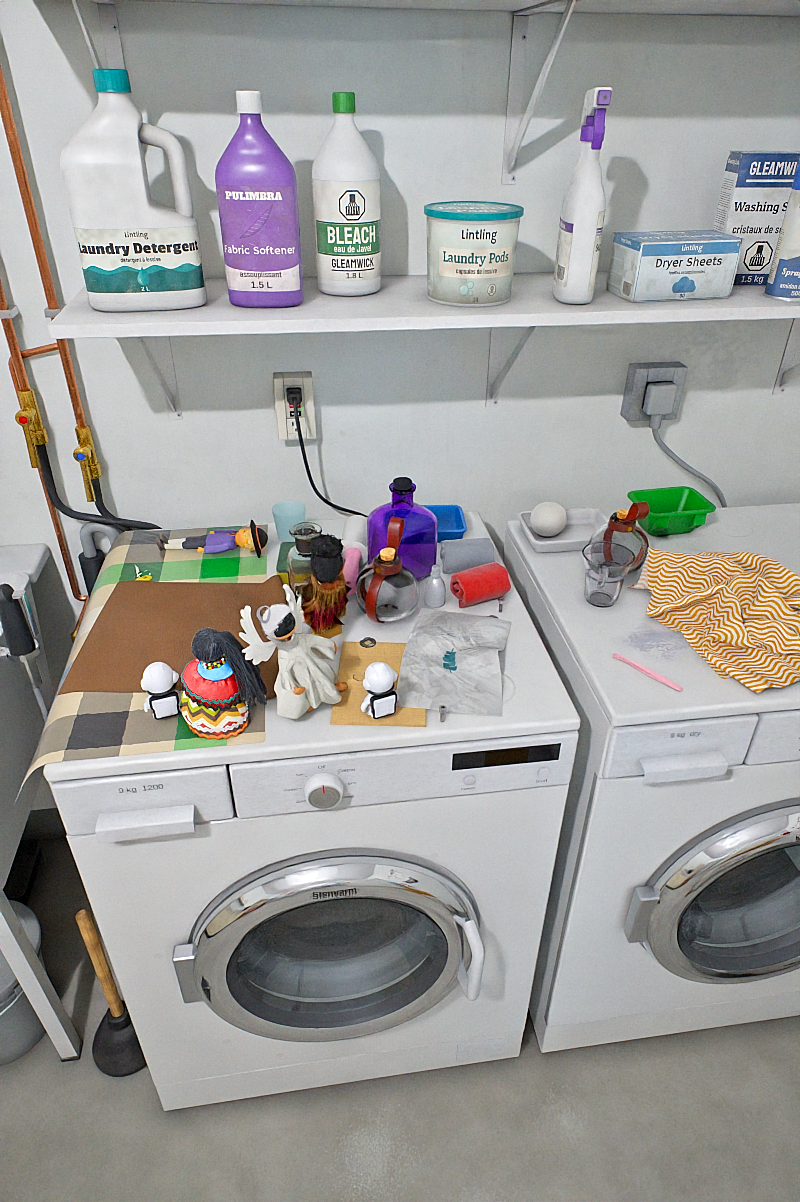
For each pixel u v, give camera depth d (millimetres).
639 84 1231
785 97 1273
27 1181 1359
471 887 1190
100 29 1098
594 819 1141
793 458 1662
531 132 1246
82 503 1484
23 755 1347
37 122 1146
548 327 1426
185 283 1087
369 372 1423
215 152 1198
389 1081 1498
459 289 1126
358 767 1003
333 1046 1393
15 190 1189
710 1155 1402
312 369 1405
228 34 1121
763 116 1284
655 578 1278
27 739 1369
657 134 1275
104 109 976
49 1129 1426
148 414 1407
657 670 1106
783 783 1158
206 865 1072
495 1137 1420
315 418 1457
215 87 1153
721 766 1069
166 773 964
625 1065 1527
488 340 1423
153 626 1179
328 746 978
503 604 1244
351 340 1387
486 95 1209
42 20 1084
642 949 1363
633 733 1044
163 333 1052
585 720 1133
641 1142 1417
